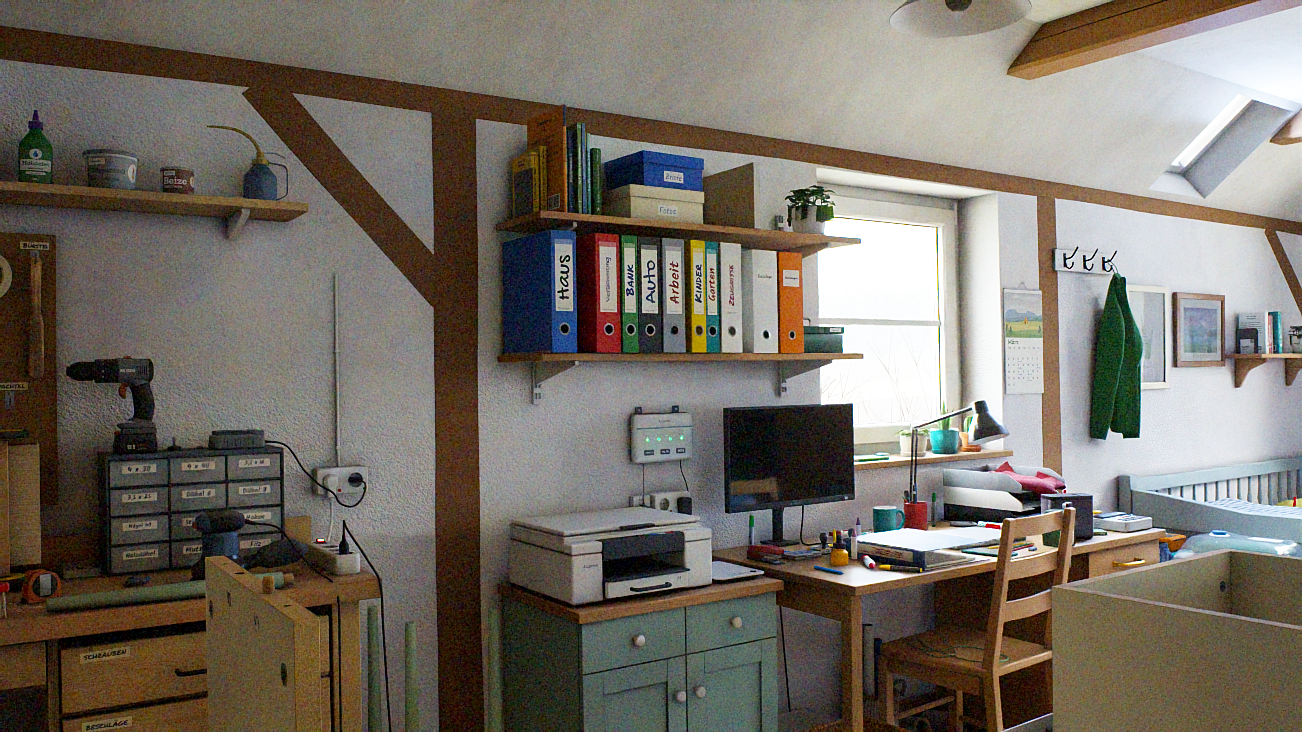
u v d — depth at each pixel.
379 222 2.733
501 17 2.729
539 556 2.694
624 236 2.784
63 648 1.854
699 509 3.303
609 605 2.586
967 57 3.542
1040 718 1.492
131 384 2.271
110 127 2.376
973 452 4.060
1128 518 3.502
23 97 2.277
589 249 2.765
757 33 3.105
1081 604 1.151
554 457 3.014
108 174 2.239
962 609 3.699
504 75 2.883
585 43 2.899
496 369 2.916
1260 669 0.988
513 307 2.849
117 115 2.385
